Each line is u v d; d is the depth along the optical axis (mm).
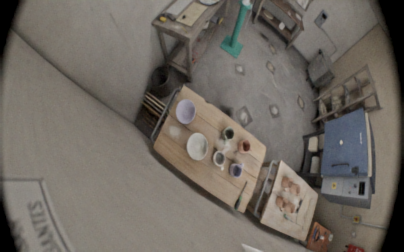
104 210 154
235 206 784
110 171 278
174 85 1947
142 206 271
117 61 973
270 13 2191
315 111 2070
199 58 1869
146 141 1335
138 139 1057
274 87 2070
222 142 894
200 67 2039
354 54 840
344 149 727
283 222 774
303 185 844
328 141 1075
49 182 72
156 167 721
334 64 1602
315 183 1540
